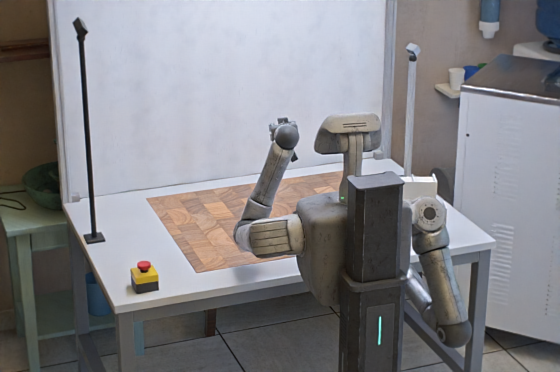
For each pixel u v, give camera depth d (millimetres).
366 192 2879
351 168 3041
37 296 4511
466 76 4831
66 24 3750
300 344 4481
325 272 3054
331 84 4178
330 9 4069
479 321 3774
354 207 2910
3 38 4172
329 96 4193
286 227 3074
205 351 4433
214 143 4097
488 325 4385
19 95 4270
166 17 3864
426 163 5023
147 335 4546
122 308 3275
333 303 3099
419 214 3172
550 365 4336
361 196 2887
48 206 4123
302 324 4627
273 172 3375
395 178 2932
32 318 4182
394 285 2989
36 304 4450
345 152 3059
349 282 2978
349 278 2999
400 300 3016
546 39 5010
